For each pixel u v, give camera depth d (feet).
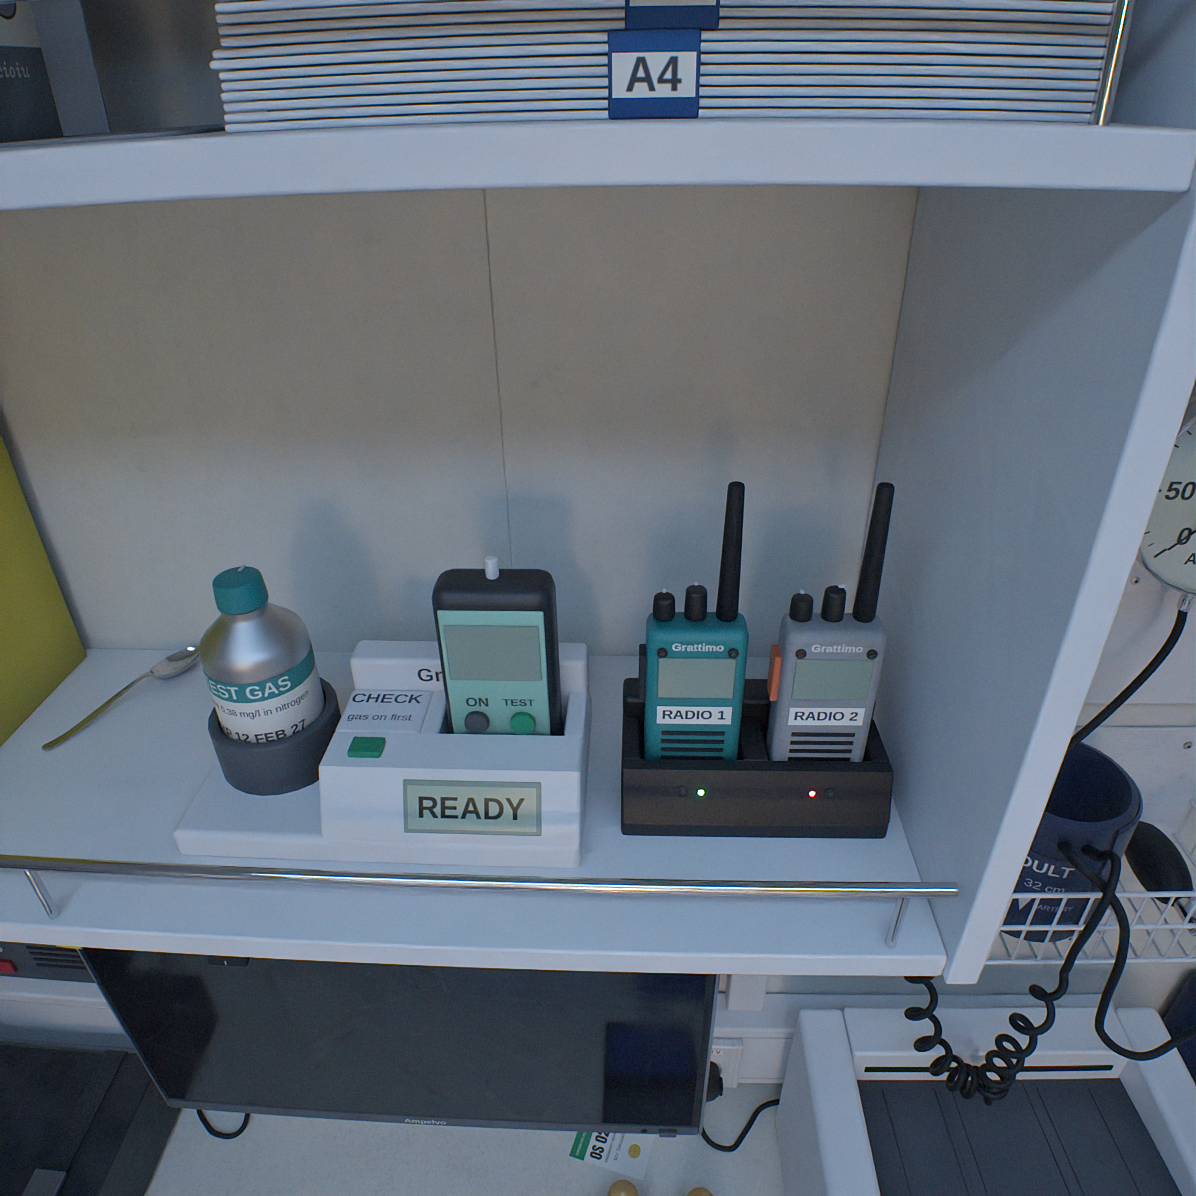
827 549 2.058
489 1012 2.160
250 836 1.621
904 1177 2.293
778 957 1.455
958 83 0.857
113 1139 2.682
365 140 0.816
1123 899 2.683
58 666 2.162
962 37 0.836
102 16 1.521
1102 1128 2.394
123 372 1.895
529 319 1.799
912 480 1.674
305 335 1.836
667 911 1.540
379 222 1.707
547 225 1.698
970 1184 2.265
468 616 1.537
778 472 1.958
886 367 1.818
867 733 1.641
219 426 1.956
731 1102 3.094
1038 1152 2.339
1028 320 1.166
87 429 1.972
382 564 2.135
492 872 1.625
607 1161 2.918
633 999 2.102
